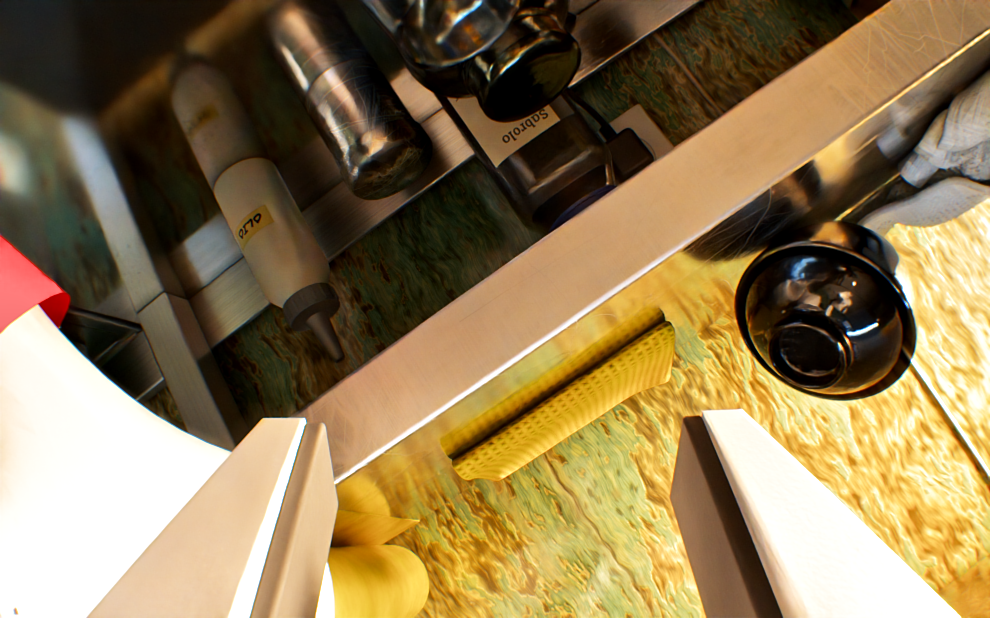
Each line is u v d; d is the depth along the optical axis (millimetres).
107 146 484
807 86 310
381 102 547
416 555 638
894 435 568
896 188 468
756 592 53
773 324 407
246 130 560
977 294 571
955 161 399
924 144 393
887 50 304
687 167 316
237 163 585
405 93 639
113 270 605
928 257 586
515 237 670
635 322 394
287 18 486
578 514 614
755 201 314
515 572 617
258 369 705
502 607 614
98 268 590
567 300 317
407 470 391
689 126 653
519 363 322
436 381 324
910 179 435
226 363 715
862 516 562
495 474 518
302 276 560
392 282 689
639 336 441
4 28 357
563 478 623
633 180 320
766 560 55
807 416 587
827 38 638
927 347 574
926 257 586
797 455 583
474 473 440
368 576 421
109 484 184
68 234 532
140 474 192
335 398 333
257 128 566
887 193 479
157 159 527
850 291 375
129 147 499
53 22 376
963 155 395
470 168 692
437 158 682
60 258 549
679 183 315
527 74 436
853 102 304
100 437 190
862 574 51
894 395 573
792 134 308
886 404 574
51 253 537
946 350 569
